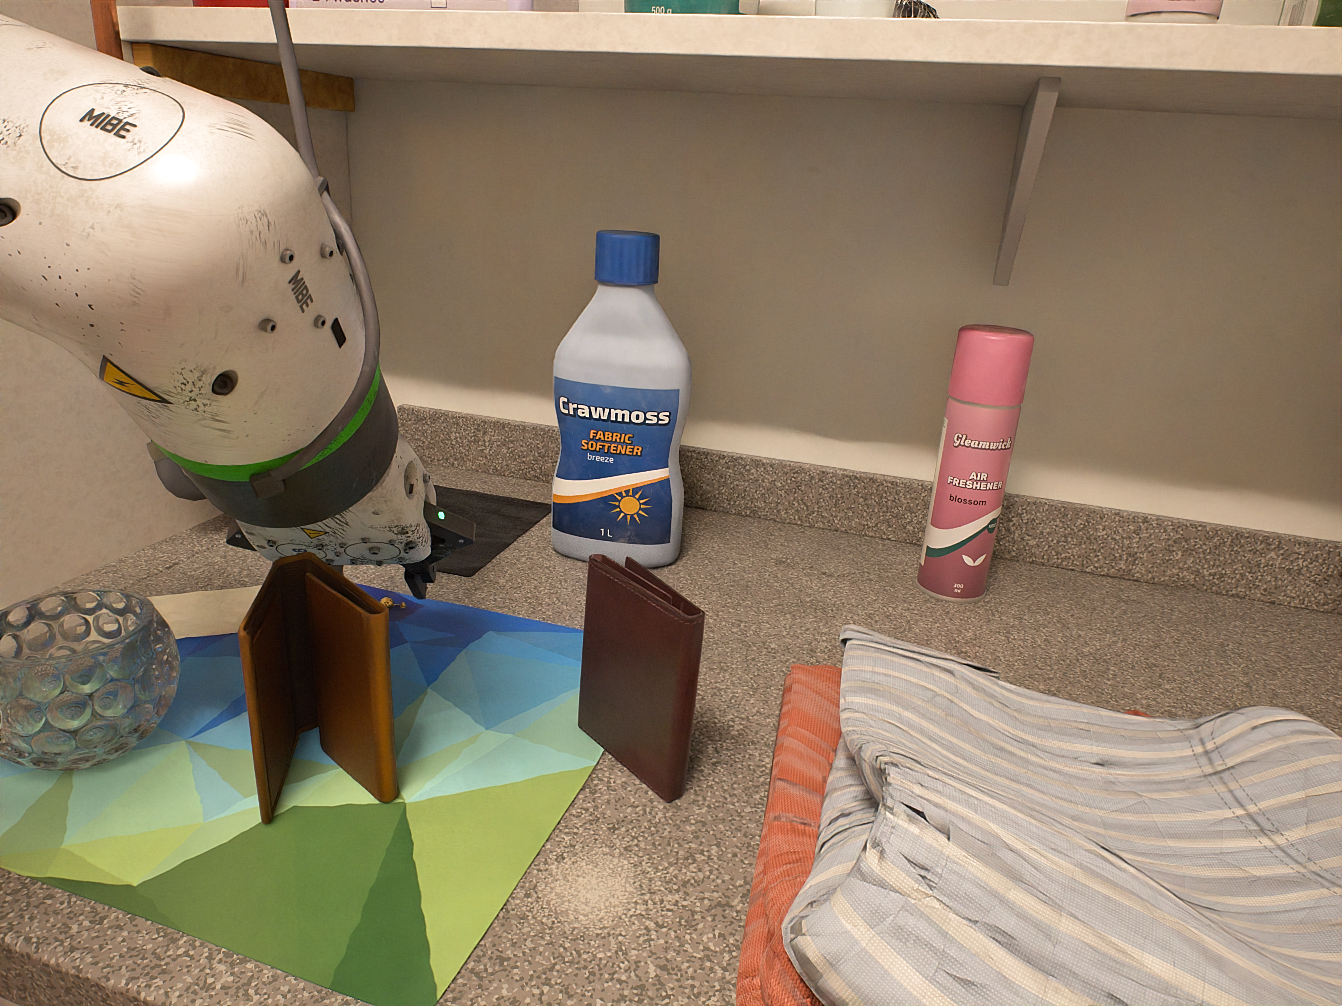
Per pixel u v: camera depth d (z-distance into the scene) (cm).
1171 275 72.6
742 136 79.1
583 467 73.6
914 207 76.7
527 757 50.7
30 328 31.9
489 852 43.6
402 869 42.3
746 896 42.2
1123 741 50.2
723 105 78.7
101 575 68.8
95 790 46.1
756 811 47.9
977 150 73.9
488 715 54.3
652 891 42.1
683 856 44.4
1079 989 27.8
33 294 29.5
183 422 34.4
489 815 46.1
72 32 61.7
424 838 44.3
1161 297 73.3
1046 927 28.9
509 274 89.7
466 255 90.5
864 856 30.7
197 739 50.6
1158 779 46.7
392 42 59.0
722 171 80.5
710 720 55.5
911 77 57.7
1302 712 60.5
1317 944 33.7
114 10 60.0
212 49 67.9
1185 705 60.5
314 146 85.9
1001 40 48.8
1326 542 74.4
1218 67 46.3
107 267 28.1
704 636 65.5
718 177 80.8
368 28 59.1
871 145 76.2
